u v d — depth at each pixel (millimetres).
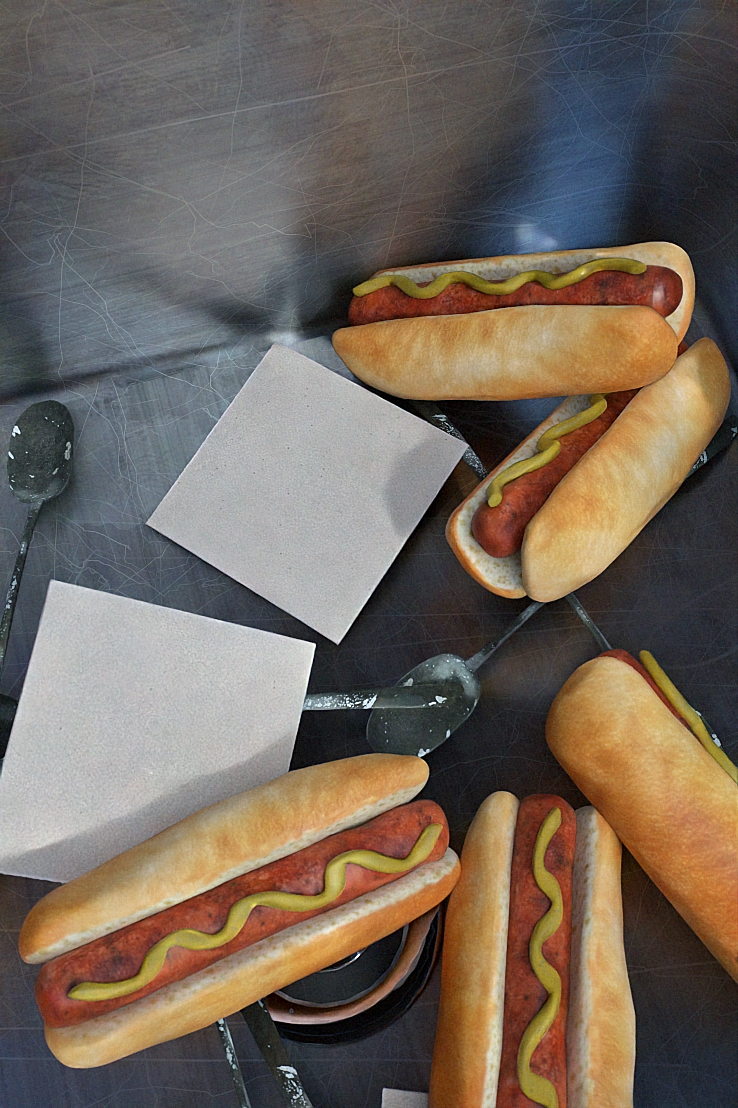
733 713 453
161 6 354
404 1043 404
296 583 465
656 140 476
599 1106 348
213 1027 405
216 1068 400
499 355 438
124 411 504
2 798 381
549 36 413
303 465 480
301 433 485
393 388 478
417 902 388
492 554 411
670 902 391
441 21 392
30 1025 405
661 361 417
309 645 428
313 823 375
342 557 466
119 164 404
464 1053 360
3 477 490
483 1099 350
